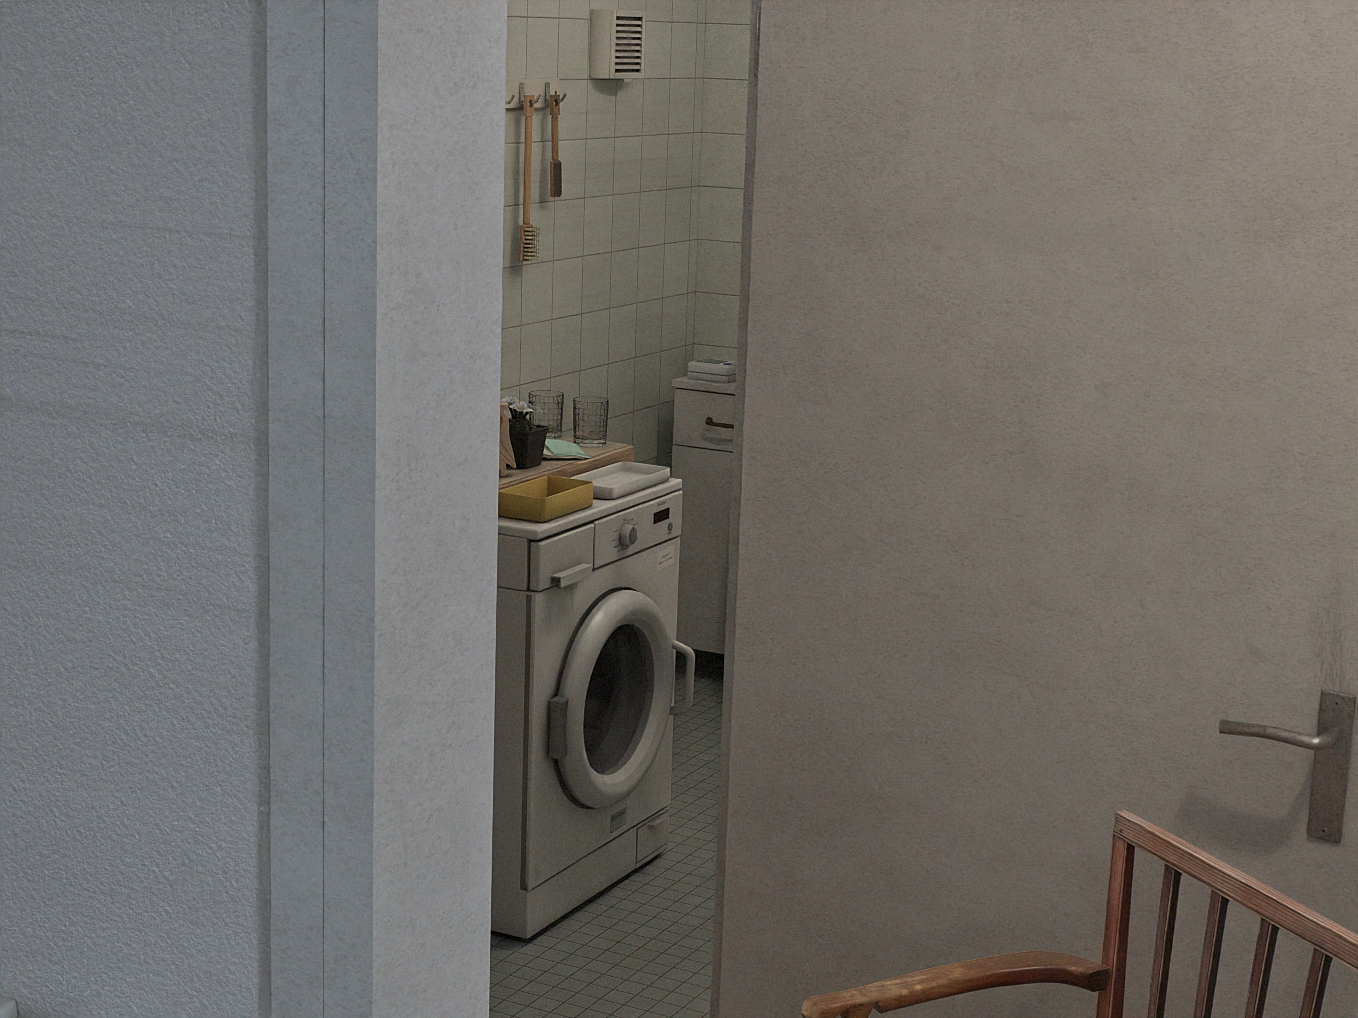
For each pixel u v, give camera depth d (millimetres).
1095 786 2786
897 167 2808
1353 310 2508
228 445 1452
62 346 1504
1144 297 2647
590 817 4590
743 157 6233
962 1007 2950
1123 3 2605
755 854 3104
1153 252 2632
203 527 1474
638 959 4386
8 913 1624
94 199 1469
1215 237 2586
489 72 1441
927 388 2833
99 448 1504
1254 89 2532
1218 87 2556
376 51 1331
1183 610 2682
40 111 1477
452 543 1476
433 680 1477
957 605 2858
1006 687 2836
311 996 1486
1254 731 2588
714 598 6143
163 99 1427
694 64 6191
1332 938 2323
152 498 1490
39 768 1583
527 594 4277
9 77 1484
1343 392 2529
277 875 1481
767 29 2884
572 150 5665
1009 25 2691
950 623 2868
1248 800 2673
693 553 6149
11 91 1486
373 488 1389
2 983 1640
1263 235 2553
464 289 1448
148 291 1461
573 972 4316
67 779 1573
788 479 2975
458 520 1478
